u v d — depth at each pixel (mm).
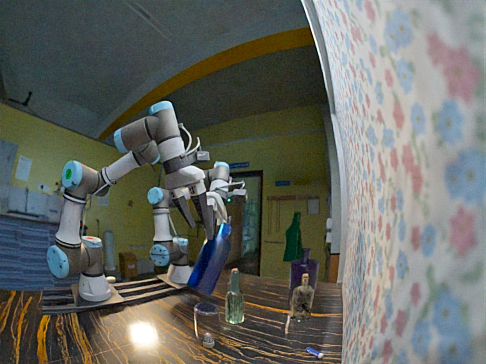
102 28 1077
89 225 1817
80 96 2260
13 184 664
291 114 3439
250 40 1431
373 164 219
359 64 167
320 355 223
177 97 3093
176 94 2992
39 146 1046
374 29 80
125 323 279
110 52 1551
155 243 591
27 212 837
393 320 77
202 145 4330
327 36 320
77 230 281
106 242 1875
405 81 71
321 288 666
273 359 243
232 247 4214
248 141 3751
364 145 269
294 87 2785
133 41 1520
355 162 410
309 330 352
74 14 622
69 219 256
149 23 1257
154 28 1357
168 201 688
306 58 2057
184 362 208
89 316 228
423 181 73
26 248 580
